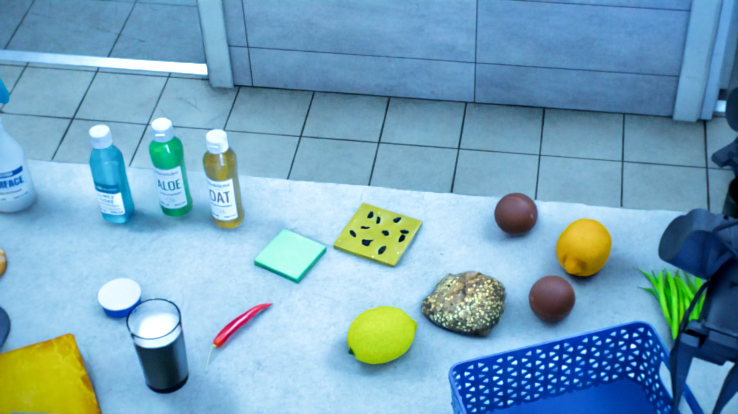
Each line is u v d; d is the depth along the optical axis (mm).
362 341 1675
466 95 3360
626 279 1816
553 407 1649
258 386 1698
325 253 1874
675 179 3134
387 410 1662
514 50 3235
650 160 3188
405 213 1929
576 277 1822
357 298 1807
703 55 3142
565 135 3268
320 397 1681
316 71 3384
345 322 1775
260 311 1795
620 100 3292
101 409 1680
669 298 1770
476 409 1636
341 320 1778
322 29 3284
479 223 1908
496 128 3297
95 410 1662
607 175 3153
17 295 1833
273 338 1758
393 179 3169
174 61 3552
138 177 2009
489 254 1861
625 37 3155
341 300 1805
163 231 1919
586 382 1660
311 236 1900
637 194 3100
